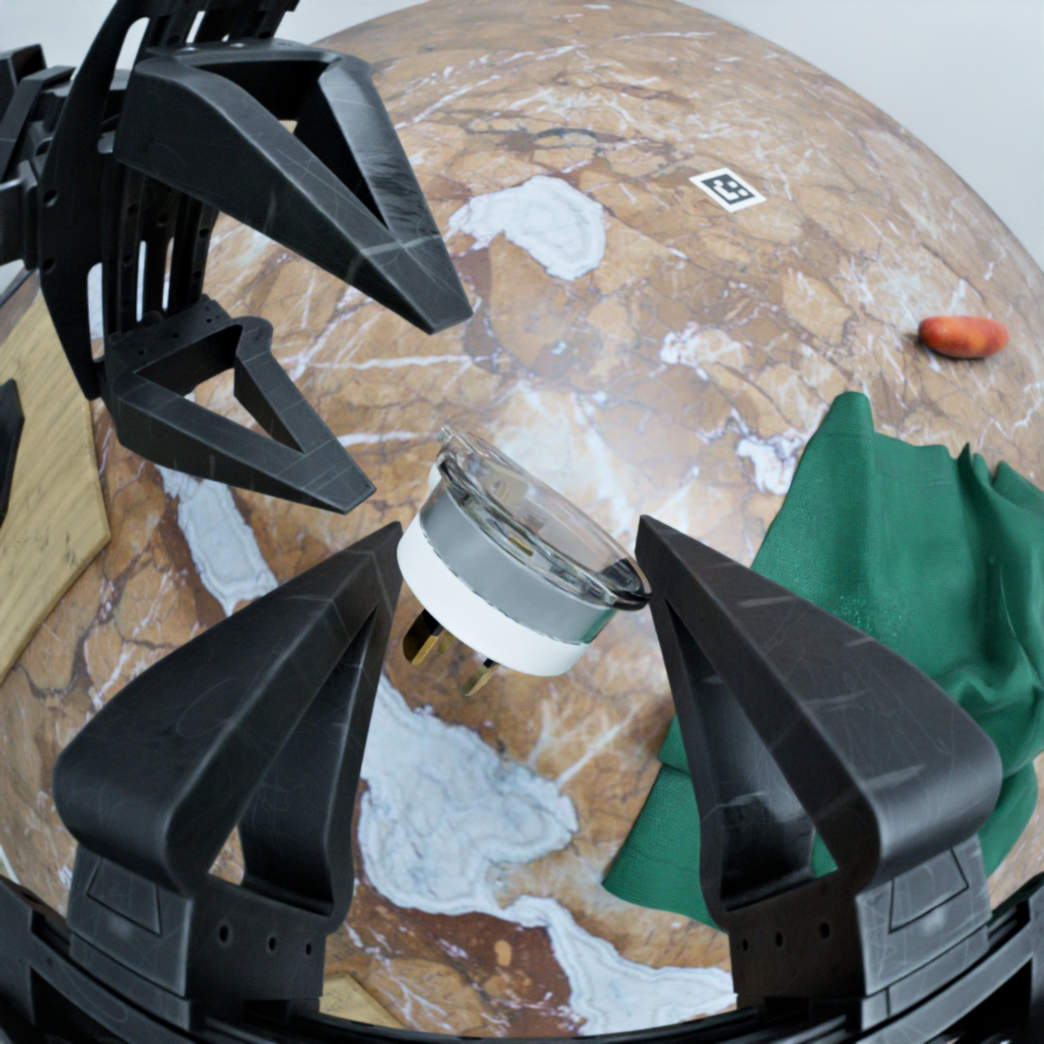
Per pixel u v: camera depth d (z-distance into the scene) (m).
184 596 0.225
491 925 0.182
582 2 0.379
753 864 0.060
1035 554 0.150
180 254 0.100
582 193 0.268
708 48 0.332
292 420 0.111
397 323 0.251
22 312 0.318
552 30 0.347
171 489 0.239
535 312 0.247
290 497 0.105
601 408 0.233
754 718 0.053
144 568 0.230
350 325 0.253
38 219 0.056
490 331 0.246
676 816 0.183
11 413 0.253
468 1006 0.168
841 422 0.208
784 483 0.220
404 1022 0.165
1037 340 0.233
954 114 0.221
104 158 0.061
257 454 0.102
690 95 0.300
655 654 0.207
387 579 0.091
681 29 0.349
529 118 0.293
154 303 0.121
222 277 0.274
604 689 0.205
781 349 0.236
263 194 0.053
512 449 0.231
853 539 0.194
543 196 0.268
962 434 0.219
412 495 0.228
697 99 0.298
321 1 0.330
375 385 0.243
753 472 0.222
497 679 0.209
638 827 0.185
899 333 0.236
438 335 0.247
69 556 0.225
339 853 0.064
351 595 0.075
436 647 0.213
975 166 0.252
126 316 0.095
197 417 0.099
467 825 0.194
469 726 0.205
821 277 0.246
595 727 0.202
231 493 0.235
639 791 0.194
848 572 0.192
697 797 0.071
